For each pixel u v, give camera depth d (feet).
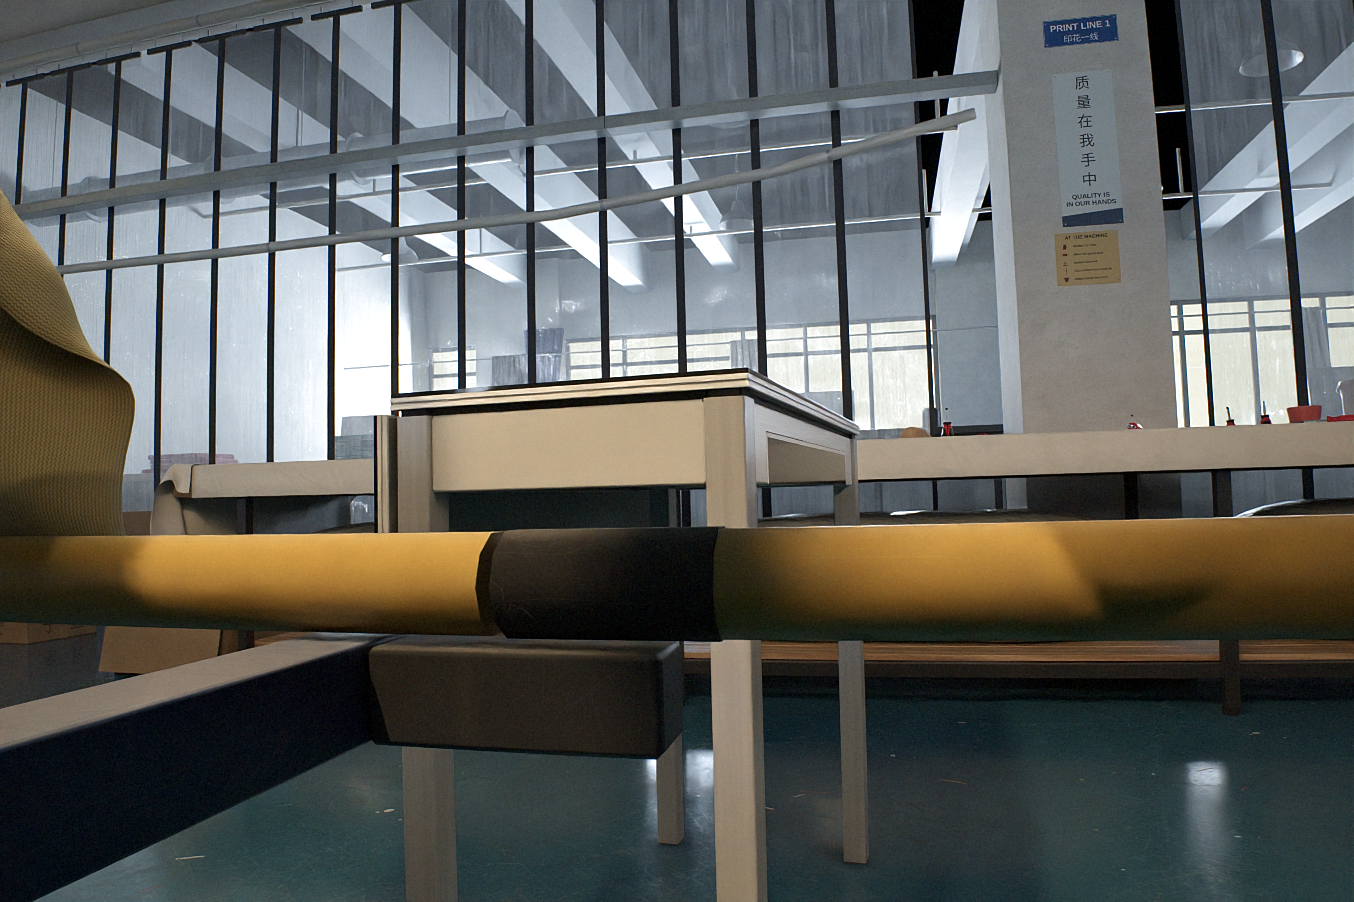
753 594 0.988
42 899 4.496
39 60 16.623
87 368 1.436
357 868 4.978
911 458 8.192
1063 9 11.743
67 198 15.985
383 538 1.139
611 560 1.034
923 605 0.951
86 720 0.711
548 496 4.236
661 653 1.044
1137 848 4.929
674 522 5.451
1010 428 12.771
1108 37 11.582
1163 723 7.513
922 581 0.948
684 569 1.010
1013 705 8.396
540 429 2.915
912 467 8.187
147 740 0.765
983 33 13.483
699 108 13.254
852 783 4.940
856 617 0.970
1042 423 11.560
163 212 16.137
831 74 13.407
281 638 10.362
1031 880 4.596
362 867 4.992
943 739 7.343
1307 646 7.997
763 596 0.987
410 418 3.059
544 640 1.135
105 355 16.280
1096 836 5.139
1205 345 12.025
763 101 13.035
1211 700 8.217
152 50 16.398
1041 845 5.052
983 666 8.165
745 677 2.633
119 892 4.613
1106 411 11.385
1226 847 4.859
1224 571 0.882
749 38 13.730
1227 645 7.681
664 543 1.036
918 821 5.522
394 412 14.800
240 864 5.022
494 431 2.971
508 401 2.932
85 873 0.693
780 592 0.981
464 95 14.810
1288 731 7.053
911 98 12.742
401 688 1.089
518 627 1.071
